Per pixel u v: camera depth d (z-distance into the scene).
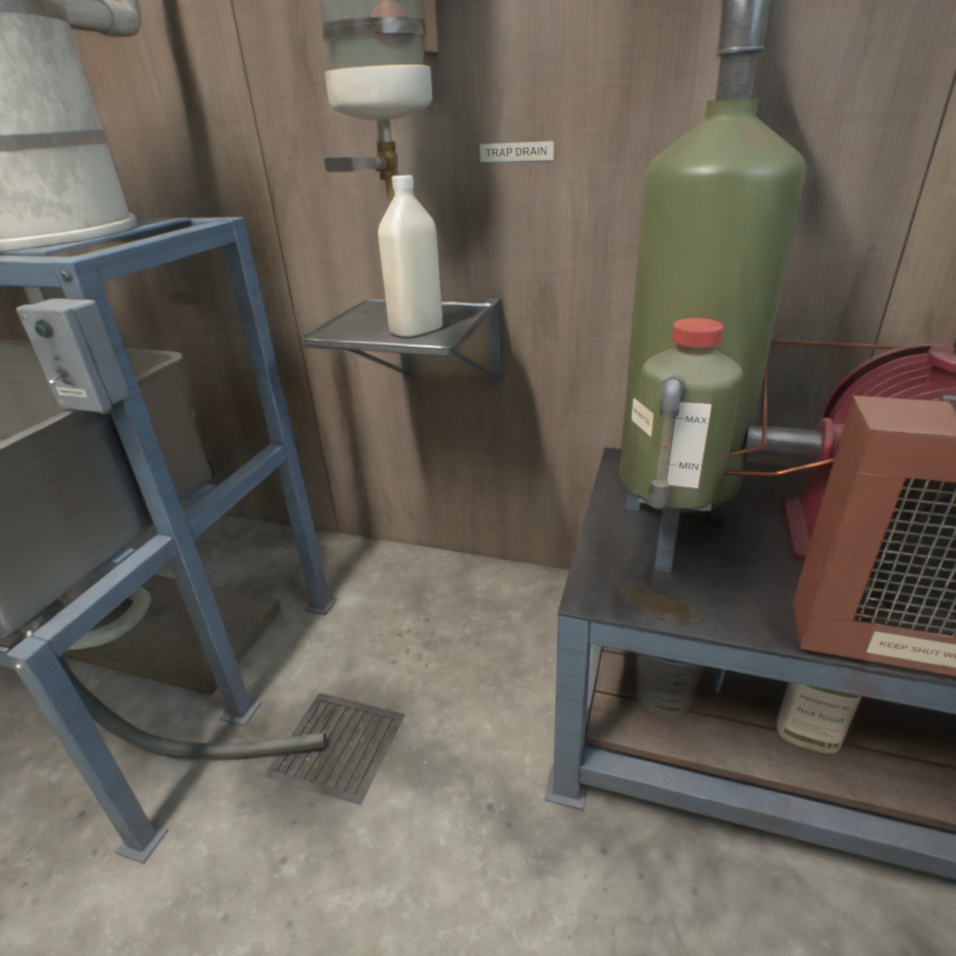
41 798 1.127
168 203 1.417
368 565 1.664
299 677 1.342
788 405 1.223
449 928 0.916
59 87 0.843
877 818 0.924
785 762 0.988
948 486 0.655
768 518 1.021
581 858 0.991
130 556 0.969
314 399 1.577
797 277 1.104
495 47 1.067
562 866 0.982
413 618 1.481
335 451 1.644
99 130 0.923
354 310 1.219
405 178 0.949
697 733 1.041
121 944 0.919
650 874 0.966
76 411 0.859
